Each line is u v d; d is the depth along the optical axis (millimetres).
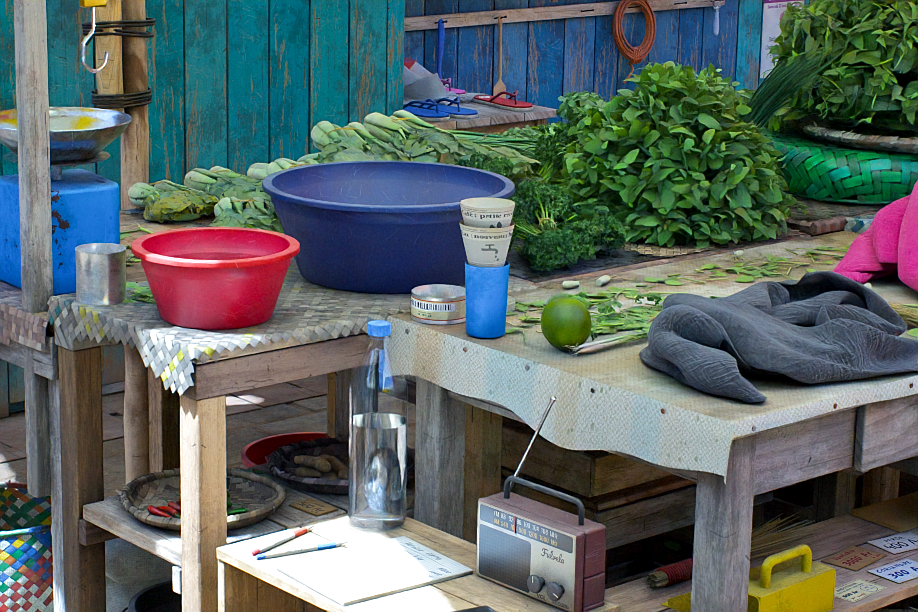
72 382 3346
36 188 3362
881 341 3013
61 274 3504
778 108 4044
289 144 5804
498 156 4176
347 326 3230
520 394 3064
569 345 3076
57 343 3355
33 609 3853
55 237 3484
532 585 2904
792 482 2945
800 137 4196
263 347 3145
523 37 7776
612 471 3718
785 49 4146
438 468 3284
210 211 4110
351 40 5872
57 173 3555
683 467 2841
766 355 2919
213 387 3100
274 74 5728
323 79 5835
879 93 3985
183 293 3138
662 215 3745
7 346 3476
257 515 3282
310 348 3202
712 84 3892
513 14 7701
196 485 3123
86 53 5345
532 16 7762
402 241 3342
